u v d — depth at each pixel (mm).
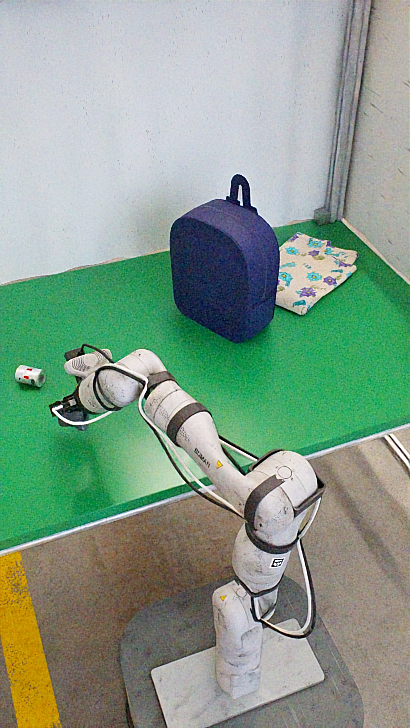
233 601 1274
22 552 2097
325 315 1791
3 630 1910
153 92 1740
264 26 1735
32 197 1786
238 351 1686
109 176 1837
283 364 1649
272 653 1538
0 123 1649
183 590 1998
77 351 1337
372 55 1821
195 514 2198
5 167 1718
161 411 1073
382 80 1807
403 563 2059
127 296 1861
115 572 2044
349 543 2112
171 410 1065
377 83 1830
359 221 2090
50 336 1735
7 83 1596
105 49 1627
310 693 1482
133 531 2151
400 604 1960
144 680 1506
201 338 1725
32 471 1408
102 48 1625
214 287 1634
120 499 1353
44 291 1881
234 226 1548
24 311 1814
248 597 1281
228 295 1624
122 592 1995
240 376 1618
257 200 2051
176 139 1835
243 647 1326
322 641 1569
